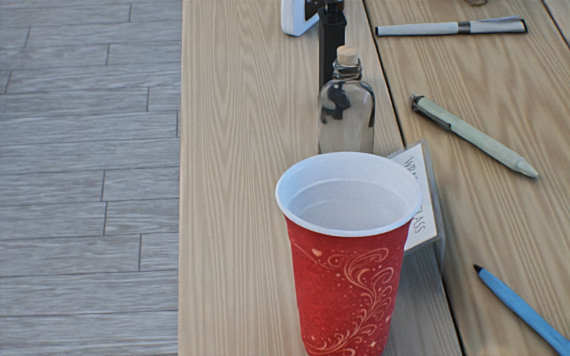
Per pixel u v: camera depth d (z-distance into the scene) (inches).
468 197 32.49
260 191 32.82
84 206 83.22
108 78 98.86
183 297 29.00
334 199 26.78
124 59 101.67
